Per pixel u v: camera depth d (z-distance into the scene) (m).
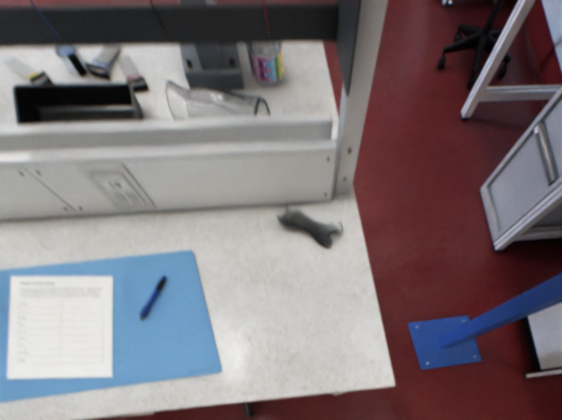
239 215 0.460
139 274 0.439
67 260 0.437
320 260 0.462
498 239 1.406
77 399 0.421
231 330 0.444
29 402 0.416
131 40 0.292
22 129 0.348
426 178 1.477
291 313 0.452
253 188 0.425
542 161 1.117
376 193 1.453
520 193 1.267
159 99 0.469
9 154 0.344
